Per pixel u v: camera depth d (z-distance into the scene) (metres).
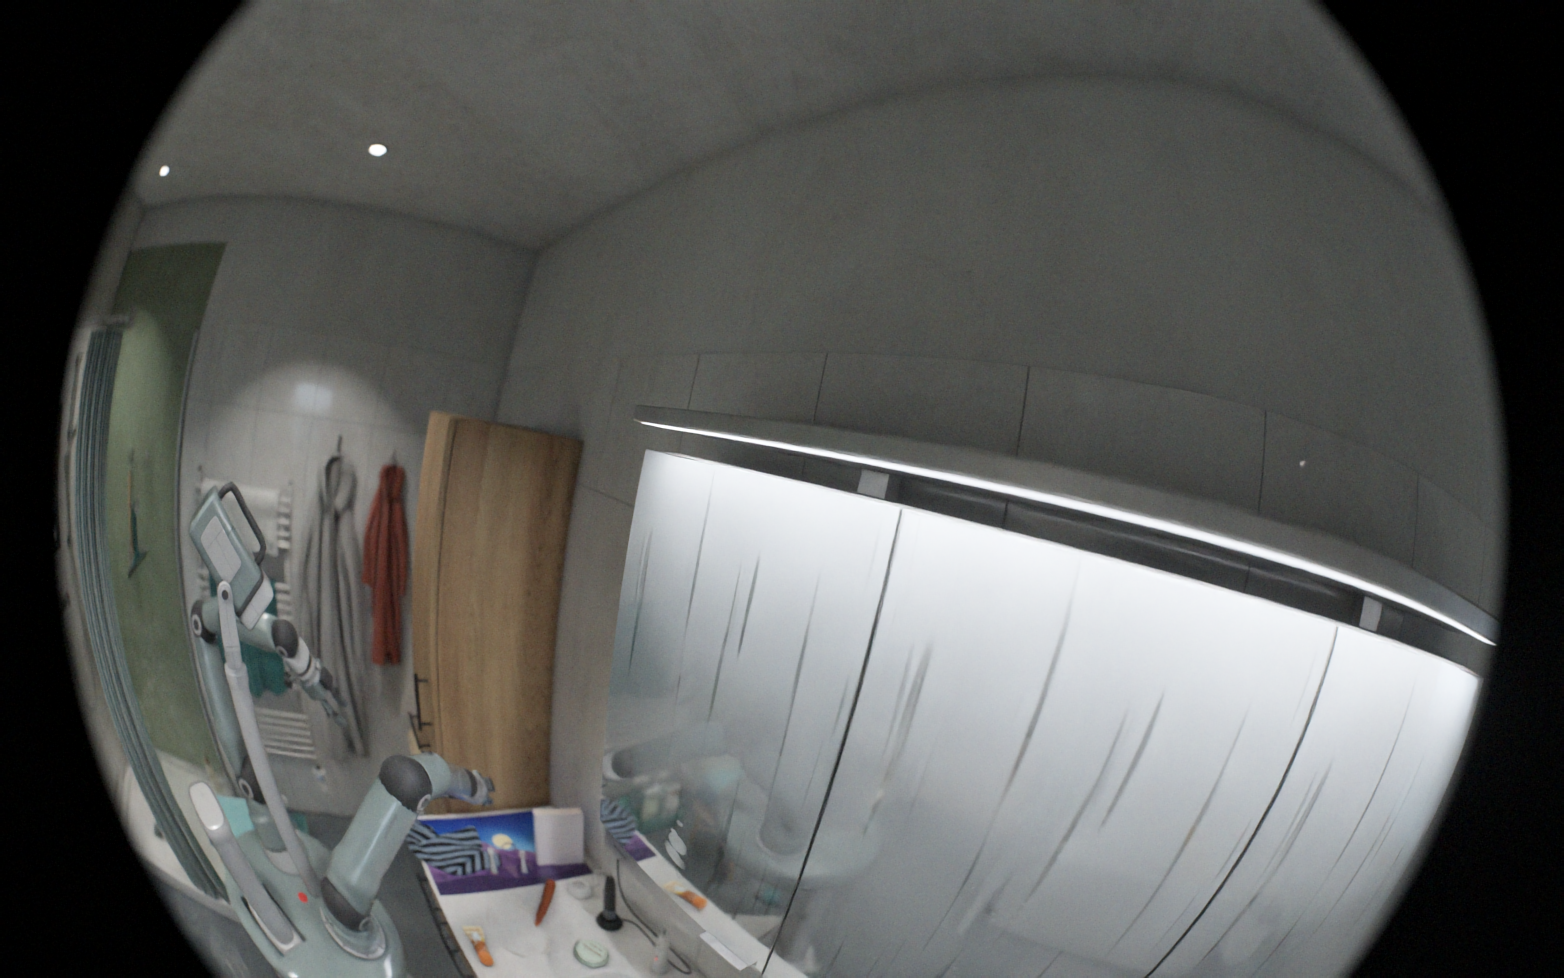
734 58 0.653
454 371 1.682
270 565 1.154
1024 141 0.530
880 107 0.705
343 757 1.323
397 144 0.817
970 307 0.591
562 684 1.223
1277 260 0.293
